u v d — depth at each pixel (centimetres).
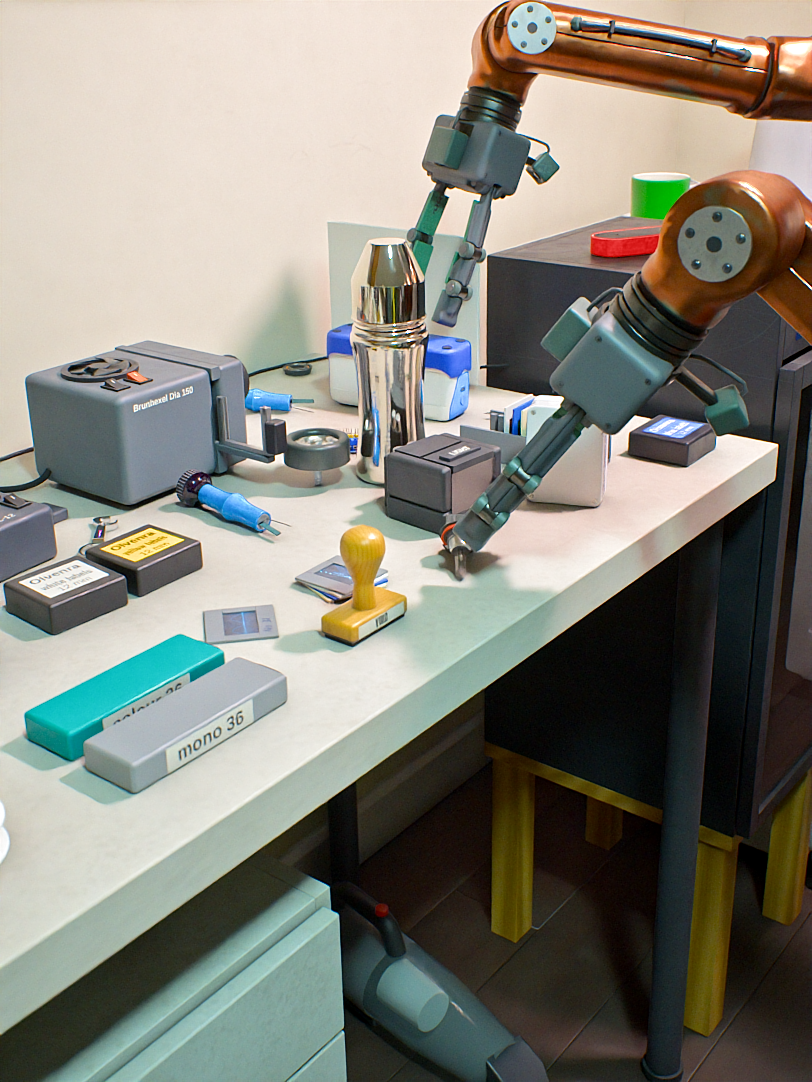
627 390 84.7
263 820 73.5
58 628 90.6
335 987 93.2
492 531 94.0
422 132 166.9
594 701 152.1
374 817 190.8
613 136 205.0
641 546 105.2
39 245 124.5
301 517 109.9
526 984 167.0
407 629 90.5
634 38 122.0
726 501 117.4
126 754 72.8
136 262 134.3
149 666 82.2
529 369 143.3
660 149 218.2
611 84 126.3
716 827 146.8
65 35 121.7
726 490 116.9
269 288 150.8
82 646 89.1
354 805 174.1
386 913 157.8
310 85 148.9
